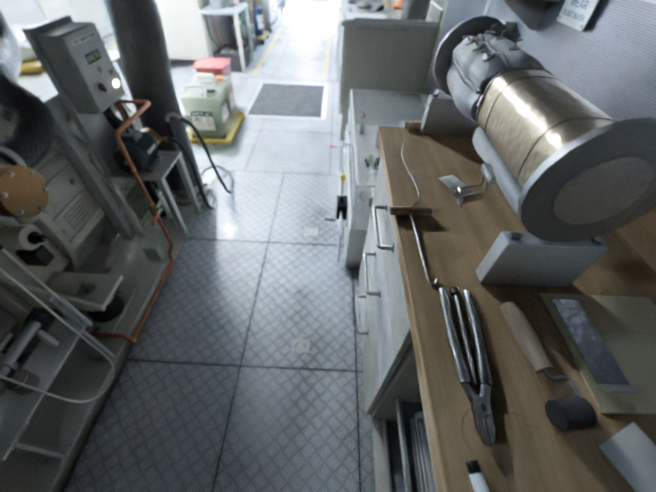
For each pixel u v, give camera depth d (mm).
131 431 1074
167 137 1507
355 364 1269
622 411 384
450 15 1654
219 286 1517
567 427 352
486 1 1256
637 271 554
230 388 1187
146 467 1003
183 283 1522
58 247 1261
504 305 469
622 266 561
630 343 450
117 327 1283
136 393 1162
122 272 1483
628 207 397
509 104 490
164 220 1822
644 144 330
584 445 359
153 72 1439
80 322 1008
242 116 2753
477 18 693
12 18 3332
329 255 1682
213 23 3511
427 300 497
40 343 975
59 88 1129
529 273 496
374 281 1012
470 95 613
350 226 1403
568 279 504
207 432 1081
